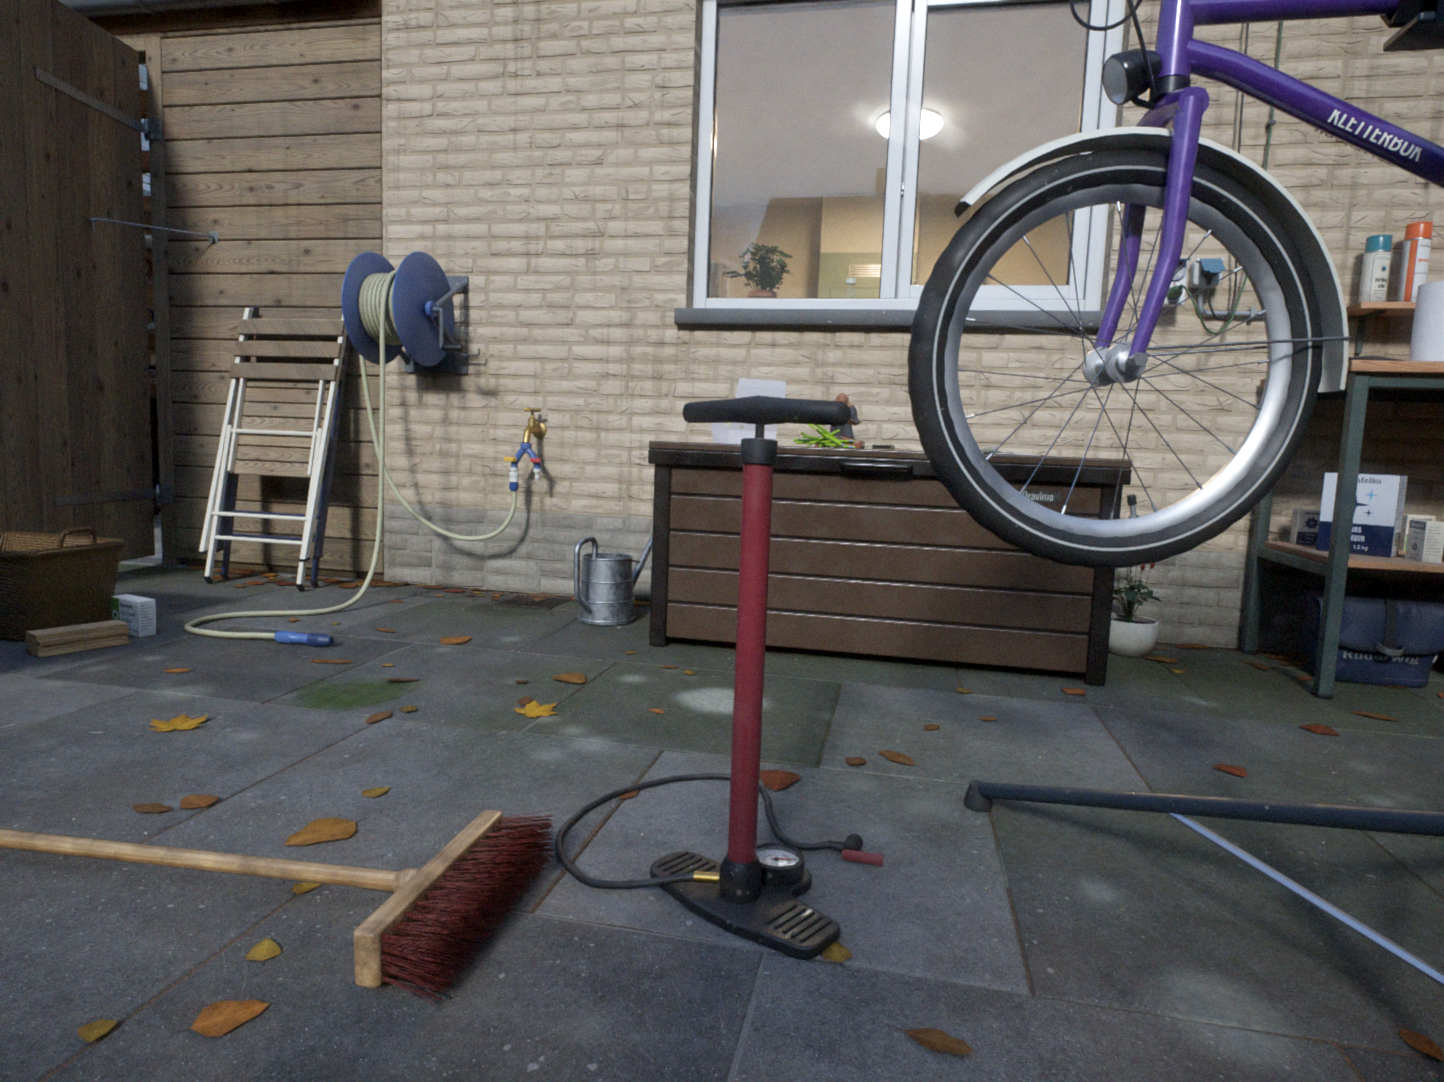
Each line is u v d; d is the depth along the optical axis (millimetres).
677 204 2978
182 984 898
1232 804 1004
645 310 3041
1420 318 2264
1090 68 2766
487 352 3180
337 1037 828
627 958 973
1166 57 996
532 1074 790
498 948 982
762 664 1054
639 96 2970
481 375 3193
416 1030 842
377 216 3214
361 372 3291
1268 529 2624
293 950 963
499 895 1013
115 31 3365
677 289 3008
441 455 3258
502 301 3146
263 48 3244
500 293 3147
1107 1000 933
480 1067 796
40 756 1490
